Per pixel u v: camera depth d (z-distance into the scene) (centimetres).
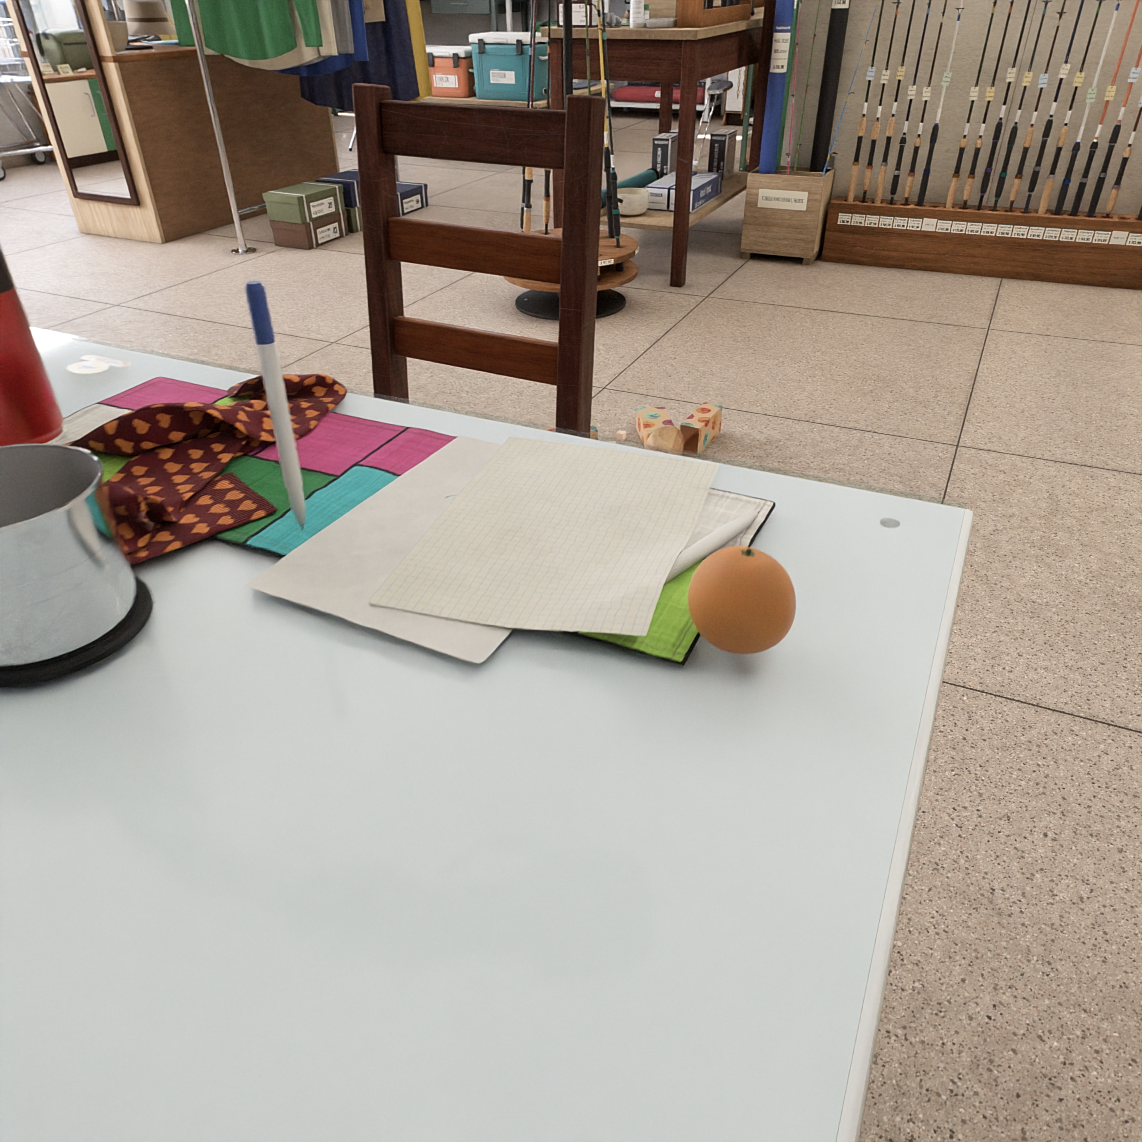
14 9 384.8
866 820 35.2
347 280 368.6
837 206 371.7
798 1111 26.3
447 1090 26.9
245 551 52.2
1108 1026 106.2
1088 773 138.9
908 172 367.3
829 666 43.0
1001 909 119.0
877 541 52.4
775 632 40.3
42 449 44.8
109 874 33.5
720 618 40.3
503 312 332.2
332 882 33.0
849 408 255.6
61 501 46.3
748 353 293.6
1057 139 341.7
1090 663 160.7
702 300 341.7
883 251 373.0
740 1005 29.0
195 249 410.9
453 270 380.1
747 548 41.0
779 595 39.9
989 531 198.7
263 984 29.8
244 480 57.8
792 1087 26.9
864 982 29.6
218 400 69.0
